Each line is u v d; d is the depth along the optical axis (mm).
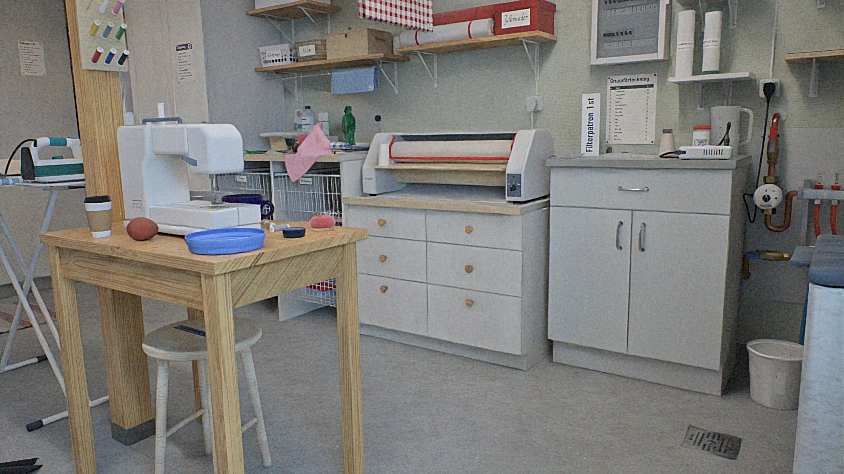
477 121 3085
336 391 2373
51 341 3040
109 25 1764
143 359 2006
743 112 2398
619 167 2265
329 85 3621
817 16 2218
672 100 2542
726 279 2145
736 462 1810
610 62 2567
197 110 3466
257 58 3651
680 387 2335
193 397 2347
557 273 2492
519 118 2951
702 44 2446
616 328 2383
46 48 3937
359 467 1730
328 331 3101
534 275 2522
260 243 1385
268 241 1480
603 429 2027
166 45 3531
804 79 2268
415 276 2728
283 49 3504
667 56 2497
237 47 3526
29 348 2945
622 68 2639
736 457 1838
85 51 1765
